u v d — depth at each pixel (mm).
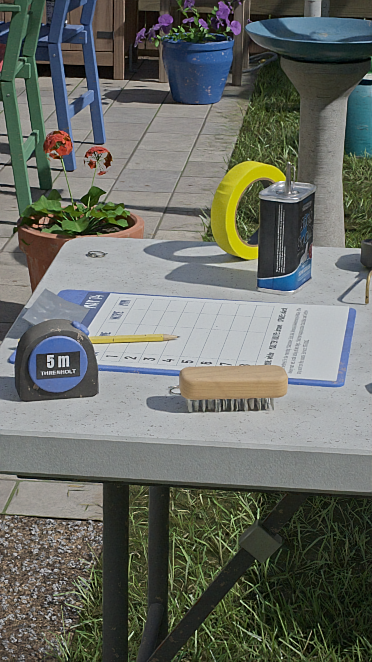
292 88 6668
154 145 5802
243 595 2588
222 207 1804
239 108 6477
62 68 5293
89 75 5718
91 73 5715
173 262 1838
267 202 1704
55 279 1768
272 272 1726
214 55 6428
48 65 7348
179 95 6530
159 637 1965
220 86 6530
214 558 2748
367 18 7462
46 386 1418
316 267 1829
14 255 4453
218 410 1412
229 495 2990
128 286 1749
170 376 1489
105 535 1508
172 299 1695
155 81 7020
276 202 1700
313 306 1677
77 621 2542
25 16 4542
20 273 4293
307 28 4219
